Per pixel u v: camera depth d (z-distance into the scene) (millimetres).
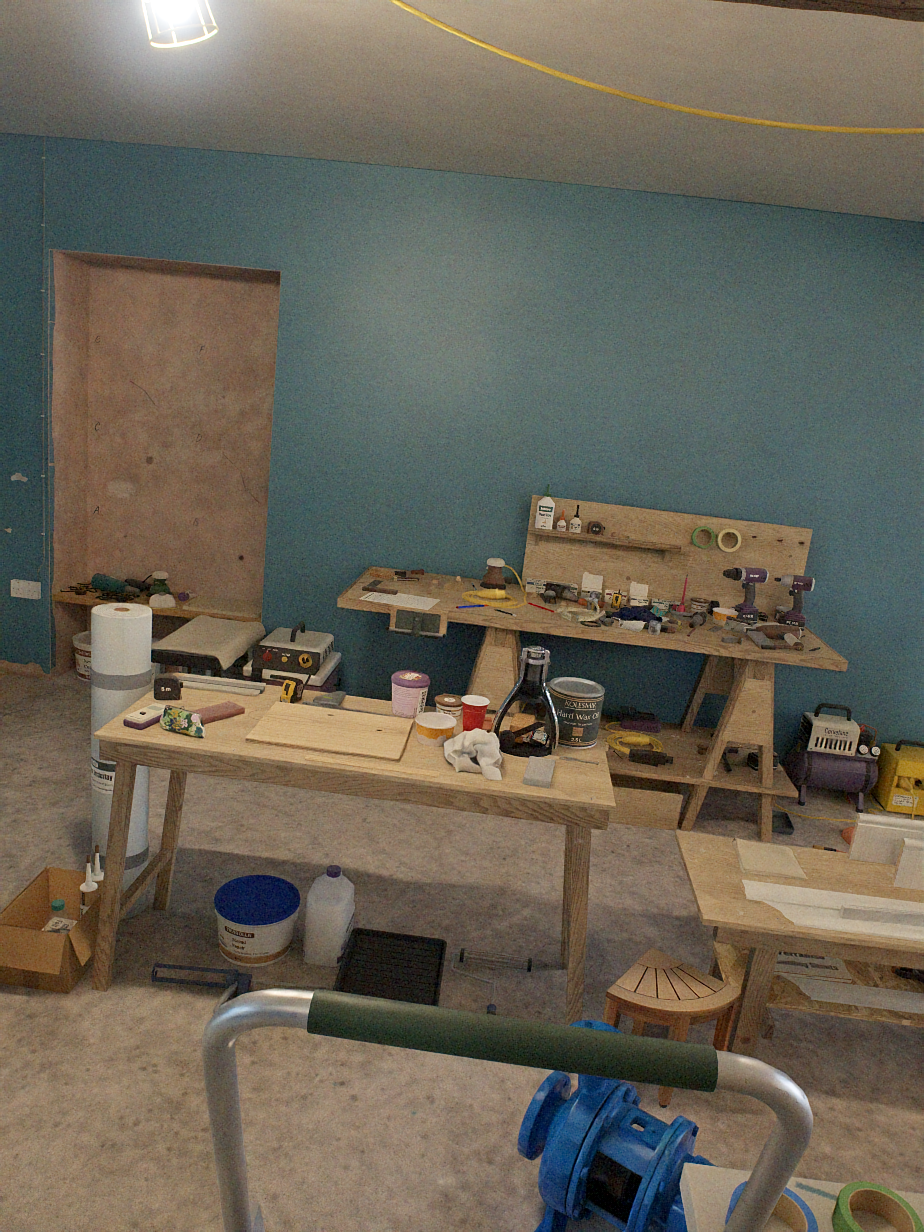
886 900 2316
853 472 4057
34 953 2328
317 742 2244
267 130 3534
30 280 4147
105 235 4070
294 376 4159
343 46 2551
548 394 4085
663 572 4164
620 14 2140
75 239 4085
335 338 4101
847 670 4285
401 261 3995
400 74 2735
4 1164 1849
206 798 3579
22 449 4352
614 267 3927
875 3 1683
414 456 4205
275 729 2295
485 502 4230
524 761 2310
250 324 4496
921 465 4024
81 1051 2189
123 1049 2214
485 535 4269
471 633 4394
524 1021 578
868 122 2663
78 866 2993
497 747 2278
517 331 4028
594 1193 1815
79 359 4514
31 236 4097
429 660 4446
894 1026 2632
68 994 2382
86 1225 1738
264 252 4033
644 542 4048
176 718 2225
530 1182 1964
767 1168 609
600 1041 567
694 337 3972
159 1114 2031
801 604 3928
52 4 2437
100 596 4596
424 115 3125
